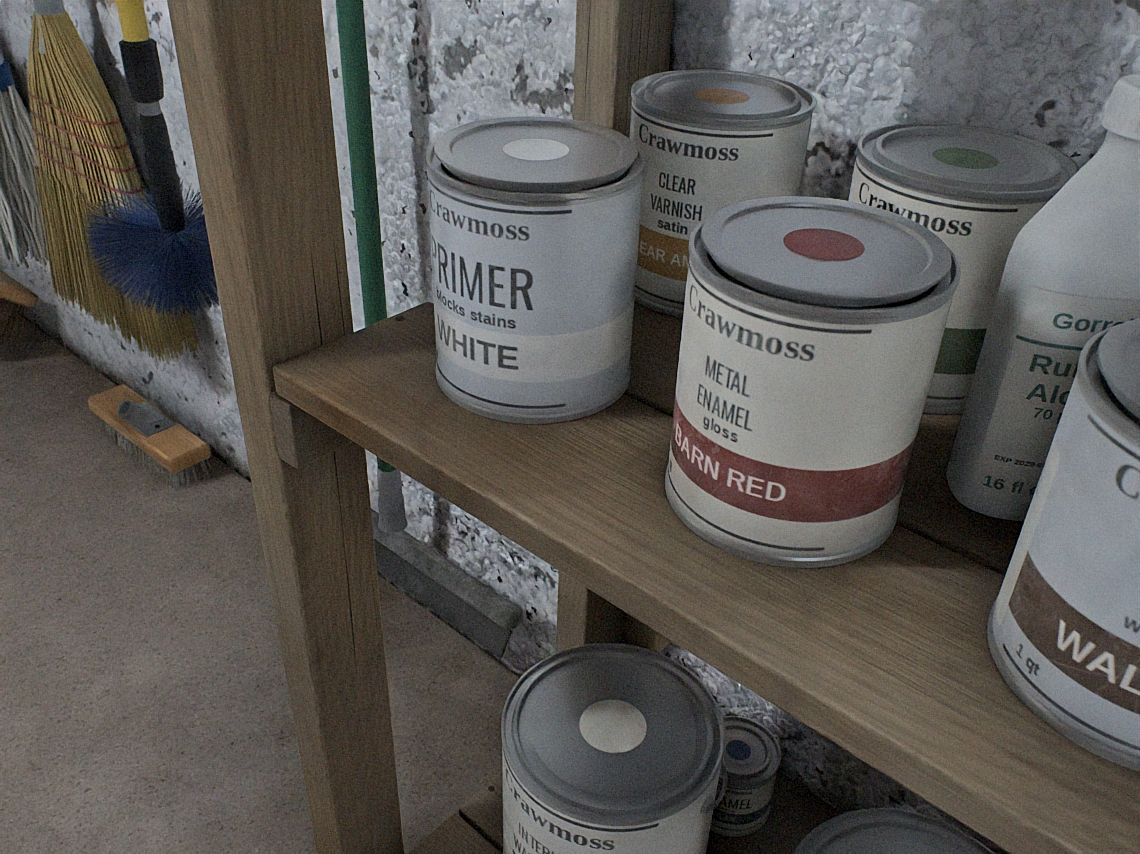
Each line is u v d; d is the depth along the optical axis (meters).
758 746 0.906
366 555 0.700
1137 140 0.381
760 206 0.444
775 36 0.686
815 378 0.389
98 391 1.753
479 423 0.526
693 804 0.723
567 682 0.805
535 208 0.463
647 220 0.613
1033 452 0.446
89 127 1.281
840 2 0.645
